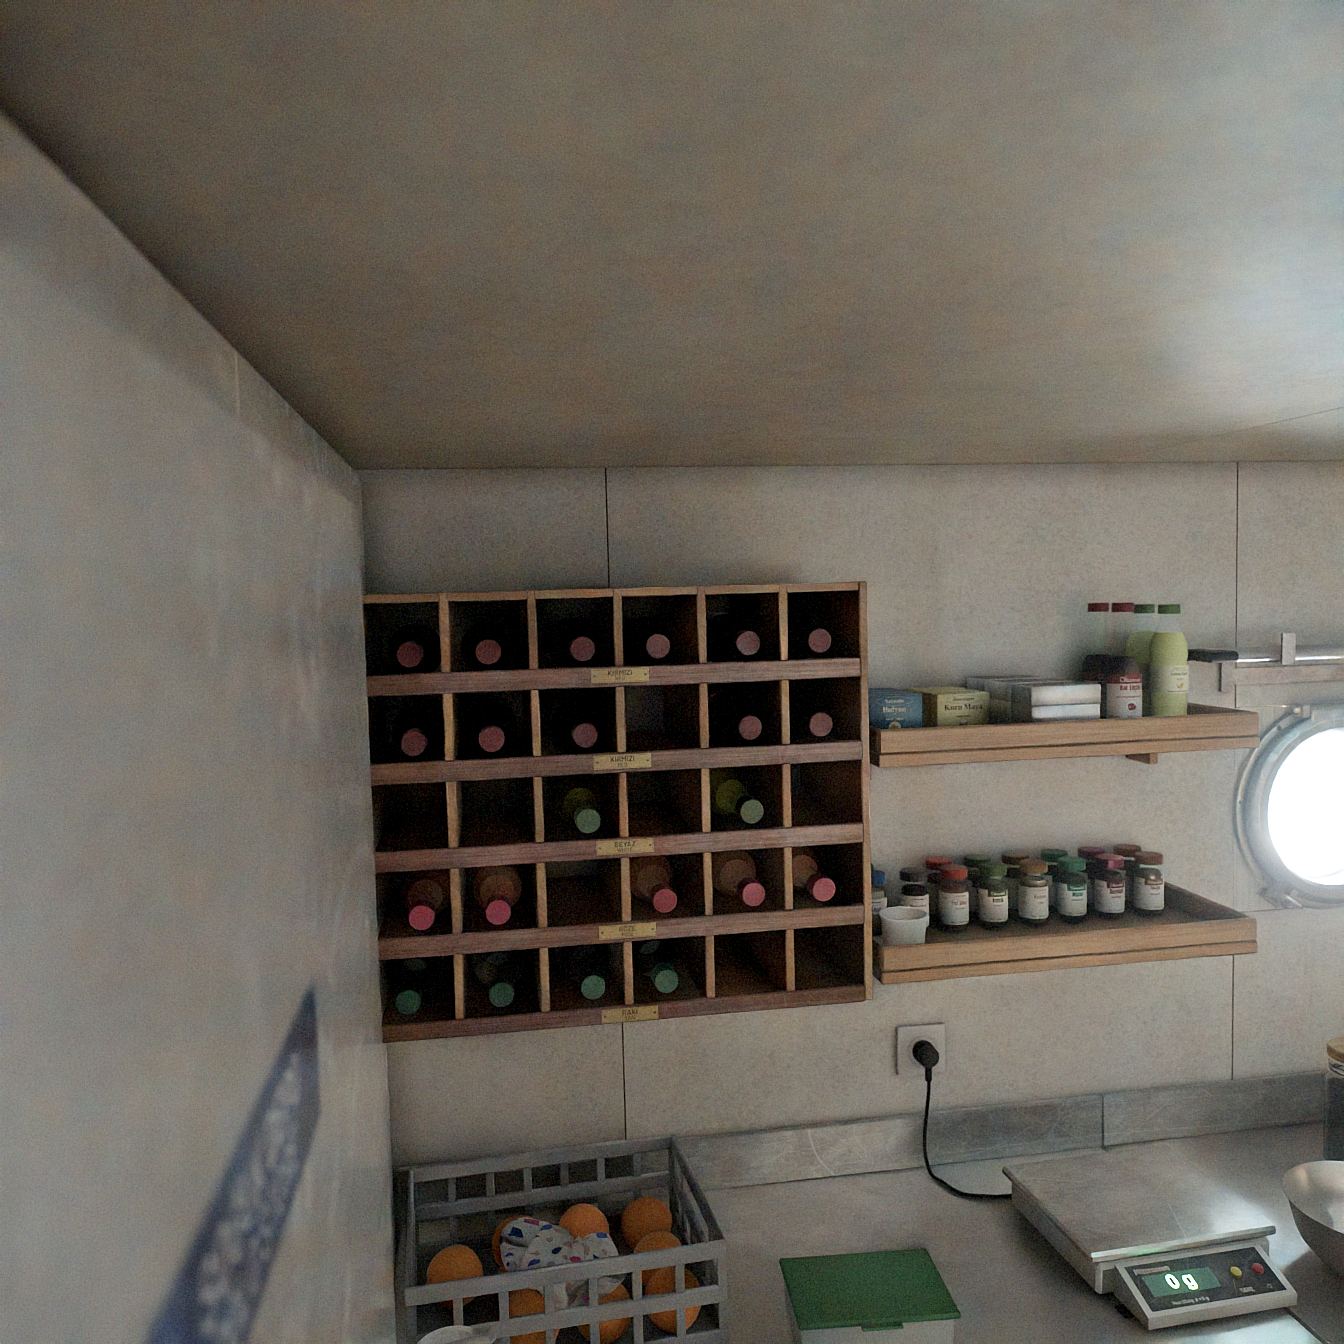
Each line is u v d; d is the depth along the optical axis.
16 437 0.233
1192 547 1.899
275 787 0.498
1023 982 1.902
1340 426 1.486
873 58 0.425
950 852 1.865
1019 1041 1.908
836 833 1.501
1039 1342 1.435
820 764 1.691
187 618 0.362
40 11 0.376
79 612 0.265
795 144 0.504
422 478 1.690
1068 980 1.915
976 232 0.636
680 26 0.397
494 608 1.711
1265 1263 1.525
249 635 0.456
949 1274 1.583
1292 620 1.938
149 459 0.327
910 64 0.430
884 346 0.925
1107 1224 1.580
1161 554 1.891
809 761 1.488
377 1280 0.810
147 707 0.316
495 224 0.600
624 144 0.499
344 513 0.788
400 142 0.490
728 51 0.416
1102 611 1.816
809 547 1.793
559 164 0.520
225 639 0.413
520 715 1.728
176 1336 0.319
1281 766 1.915
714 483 1.761
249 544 0.462
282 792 0.514
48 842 0.242
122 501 0.301
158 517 0.333
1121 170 0.547
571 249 0.647
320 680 0.645
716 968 1.644
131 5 0.374
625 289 0.733
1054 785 1.887
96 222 0.531
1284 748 1.913
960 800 1.862
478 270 0.683
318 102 0.449
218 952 0.385
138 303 0.592
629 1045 1.798
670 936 1.474
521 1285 1.365
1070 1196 1.656
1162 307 0.820
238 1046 0.409
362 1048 0.775
